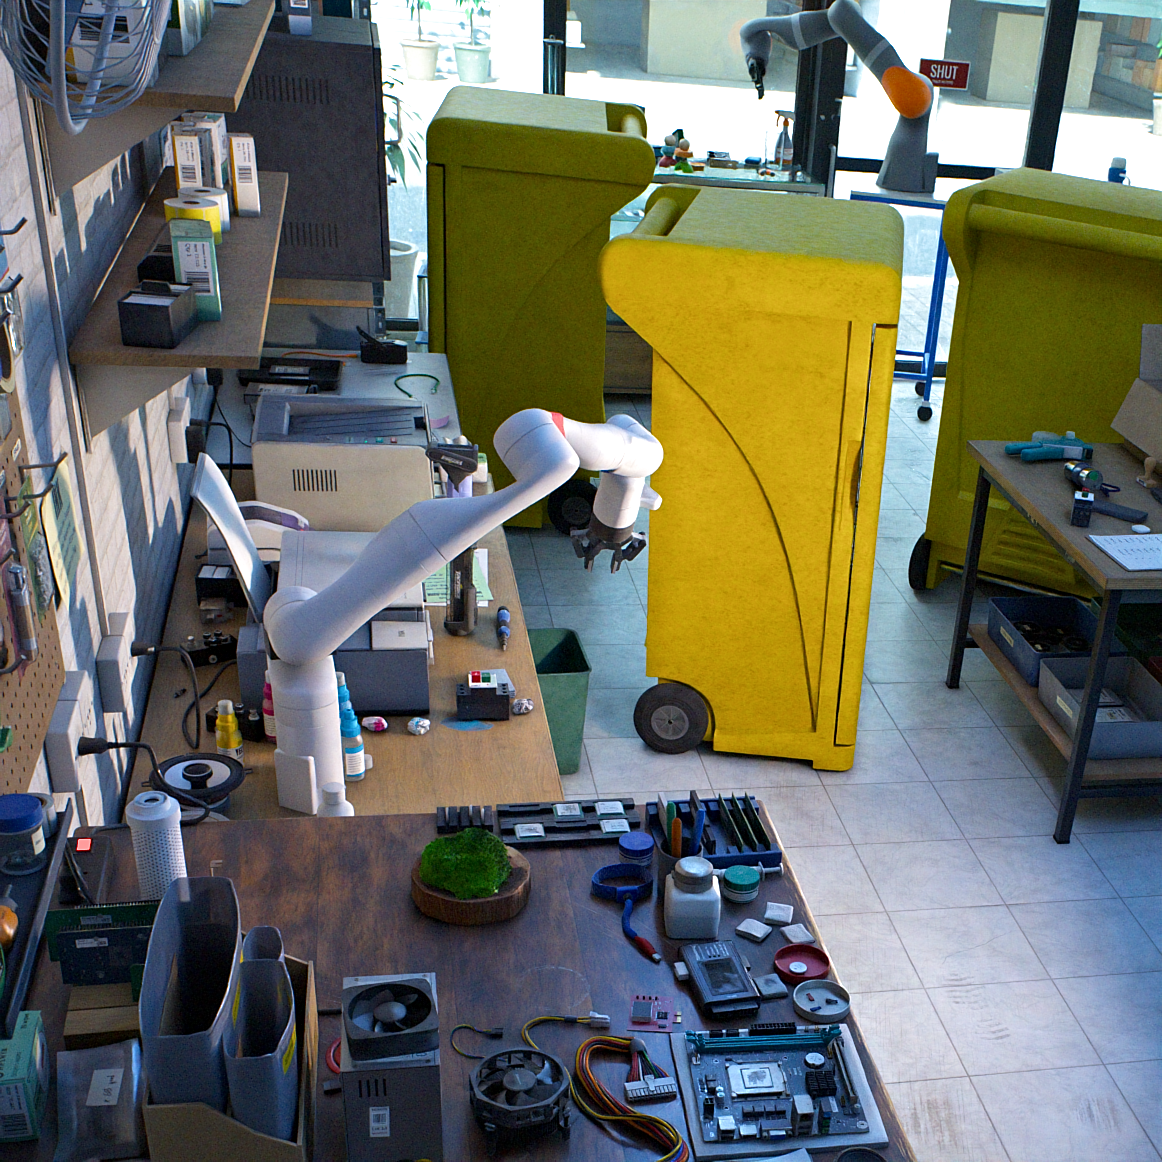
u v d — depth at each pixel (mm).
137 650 2348
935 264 7178
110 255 2543
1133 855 4021
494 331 5116
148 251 2400
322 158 3542
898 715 4570
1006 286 4762
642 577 5260
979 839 4014
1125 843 4069
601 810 2088
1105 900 3825
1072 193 4720
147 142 3053
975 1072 3216
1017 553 5096
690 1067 1659
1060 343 4772
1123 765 4002
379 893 1897
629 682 4581
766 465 3815
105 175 2534
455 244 4945
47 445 1980
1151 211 4585
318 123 3503
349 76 3469
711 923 1870
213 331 2223
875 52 6540
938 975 3491
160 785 2290
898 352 7381
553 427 2241
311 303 4469
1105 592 3692
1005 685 4817
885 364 3659
